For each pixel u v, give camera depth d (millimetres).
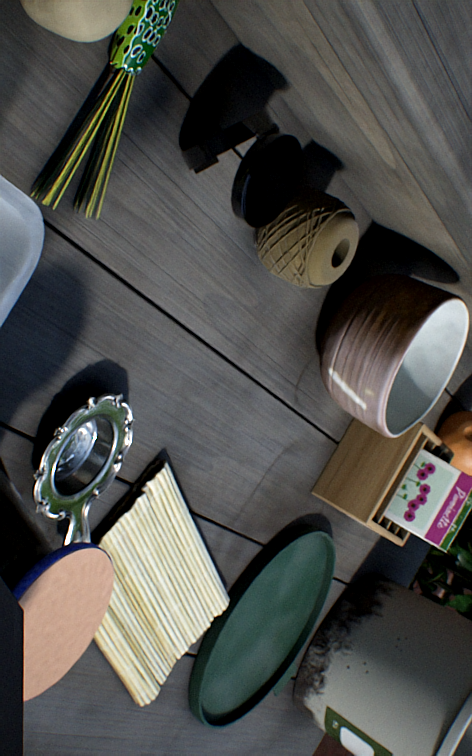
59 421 863
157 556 1033
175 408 975
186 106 823
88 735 1095
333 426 1221
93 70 739
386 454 1228
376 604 1426
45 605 683
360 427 1244
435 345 1145
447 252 1059
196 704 1220
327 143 949
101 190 766
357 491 1228
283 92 888
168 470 987
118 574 997
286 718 1469
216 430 1042
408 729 1355
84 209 774
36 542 706
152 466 981
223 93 849
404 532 1324
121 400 876
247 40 824
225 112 860
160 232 861
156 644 1105
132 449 952
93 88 746
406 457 1224
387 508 1249
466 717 1327
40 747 1037
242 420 1070
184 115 826
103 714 1101
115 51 731
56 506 870
